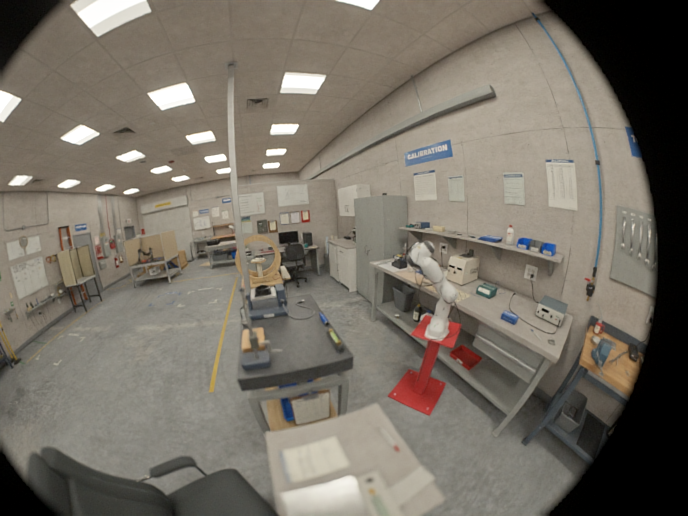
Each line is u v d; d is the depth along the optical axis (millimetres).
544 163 678
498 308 1049
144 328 2832
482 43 578
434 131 1825
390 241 2761
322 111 3100
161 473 389
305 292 4124
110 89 1035
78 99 806
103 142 2060
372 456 448
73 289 3409
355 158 3922
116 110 1478
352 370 1912
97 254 4755
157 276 5364
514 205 1113
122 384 1500
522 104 630
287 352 1057
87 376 1395
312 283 4590
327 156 5395
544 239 848
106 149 2346
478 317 1067
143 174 4753
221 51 1231
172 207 8164
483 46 595
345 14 831
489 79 804
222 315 3357
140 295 4440
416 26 790
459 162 1635
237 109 2678
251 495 465
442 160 1867
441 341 1130
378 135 2818
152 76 1222
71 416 713
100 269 4854
